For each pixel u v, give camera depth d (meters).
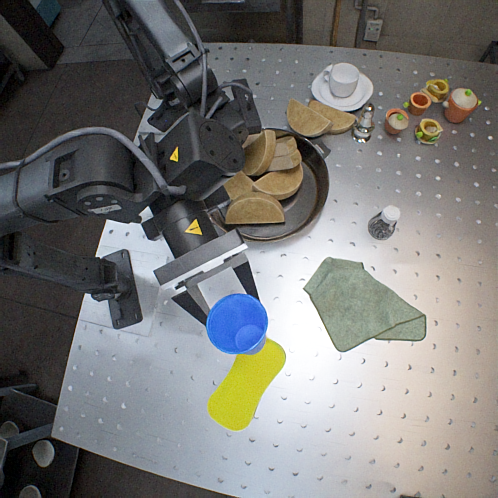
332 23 1.527
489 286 0.644
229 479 0.600
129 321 0.697
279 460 0.601
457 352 0.616
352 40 1.603
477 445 0.558
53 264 0.475
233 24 1.639
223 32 1.702
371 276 0.666
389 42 1.561
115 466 1.326
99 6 2.326
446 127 0.767
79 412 0.674
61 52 2.193
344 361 0.642
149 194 0.280
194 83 0.456
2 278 1.687
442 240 0.687
